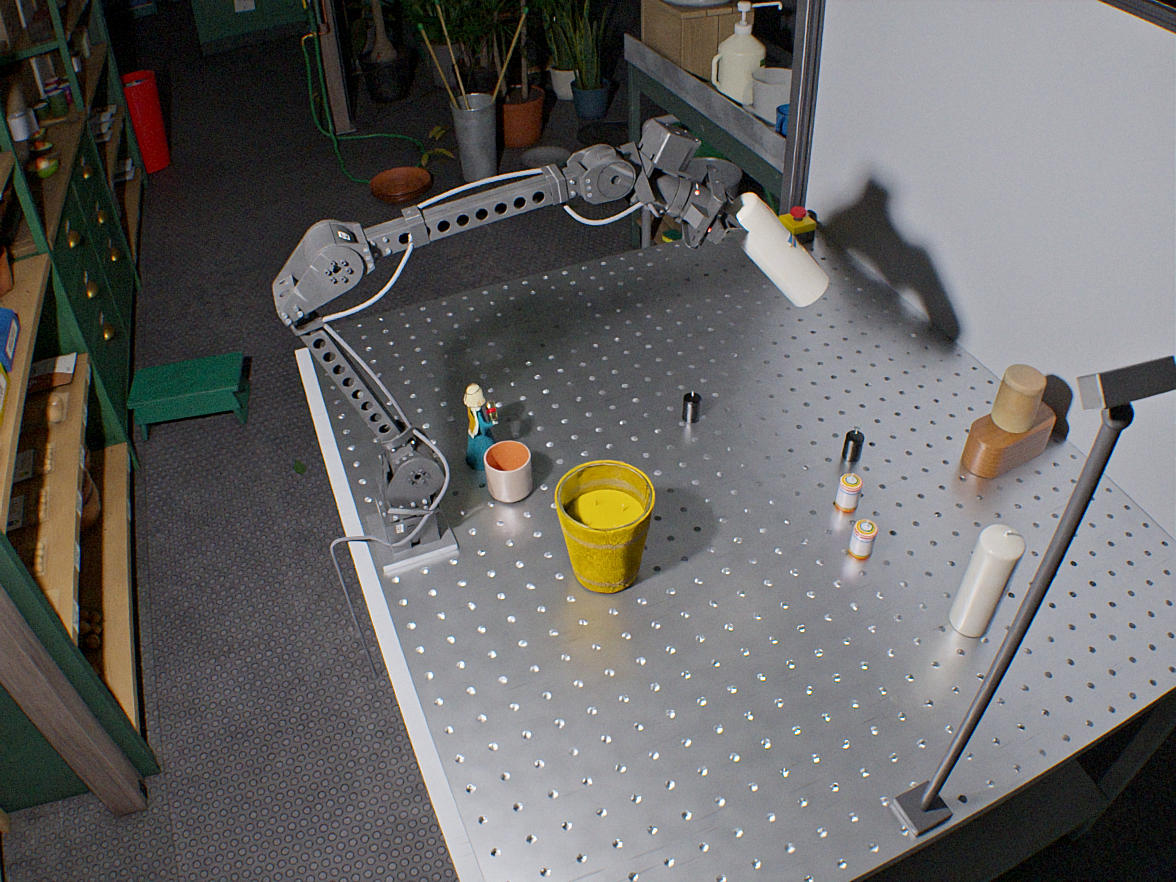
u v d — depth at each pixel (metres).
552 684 1.317
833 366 1.863
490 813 1.164
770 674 1.315
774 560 1.480
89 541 2.488
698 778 1.194
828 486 1.603
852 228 2.157
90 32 4.009
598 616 1.408
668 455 1.677
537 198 1.248
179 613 2.450
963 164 1.727
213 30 6.345
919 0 1.678
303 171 4.613
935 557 1.468
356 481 1.650
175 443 3.004
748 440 1.701
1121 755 1.633
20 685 1.600
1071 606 1.374
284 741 2.145
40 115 3.229
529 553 1.510
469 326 2.009
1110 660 1.289
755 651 1.347
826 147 2.152
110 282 3.165
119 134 3.991
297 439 2.998
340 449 1.717
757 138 2.611
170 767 2.080
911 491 1.586
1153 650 1.295
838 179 2.148
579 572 1.426
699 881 1.083
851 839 1.113
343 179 4.504
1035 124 1.511
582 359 1.904
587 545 1.343
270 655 2.342
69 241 2.635
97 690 1.815
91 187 3.132
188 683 2.272
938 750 1.202
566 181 1.221
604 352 1.920
